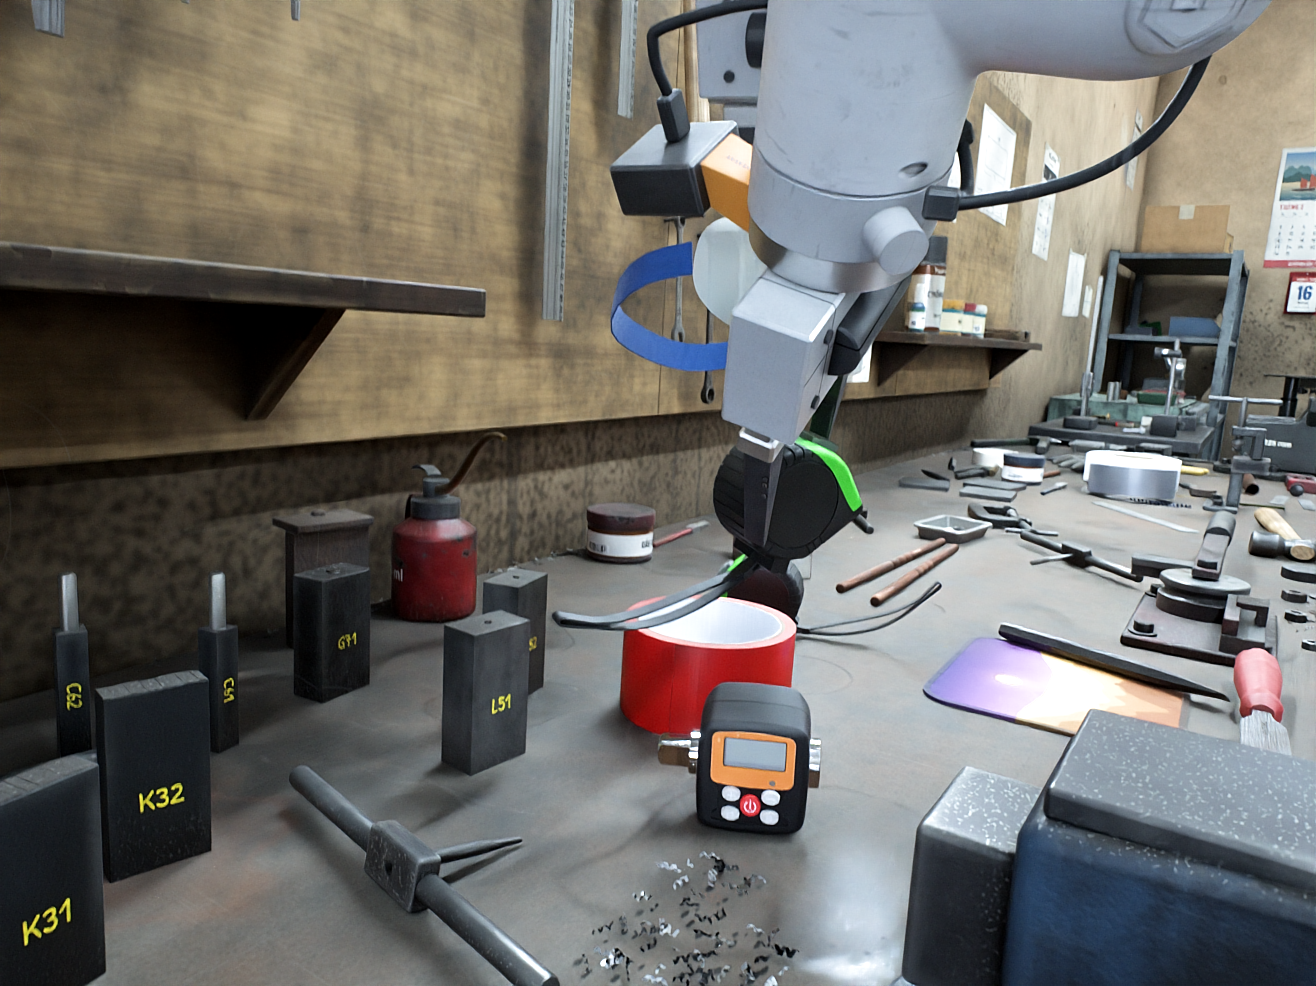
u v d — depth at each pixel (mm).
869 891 419
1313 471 1970
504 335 865
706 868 430
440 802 474
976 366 2258
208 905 384
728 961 367
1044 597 936
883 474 1739
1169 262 3763
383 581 829
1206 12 287
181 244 603
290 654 665
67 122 540
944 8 286
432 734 551
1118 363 4535
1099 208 3521
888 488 1576
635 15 922
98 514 617
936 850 277
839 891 418
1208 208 3572
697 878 421
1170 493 1570
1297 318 4145
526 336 891
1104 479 1592
